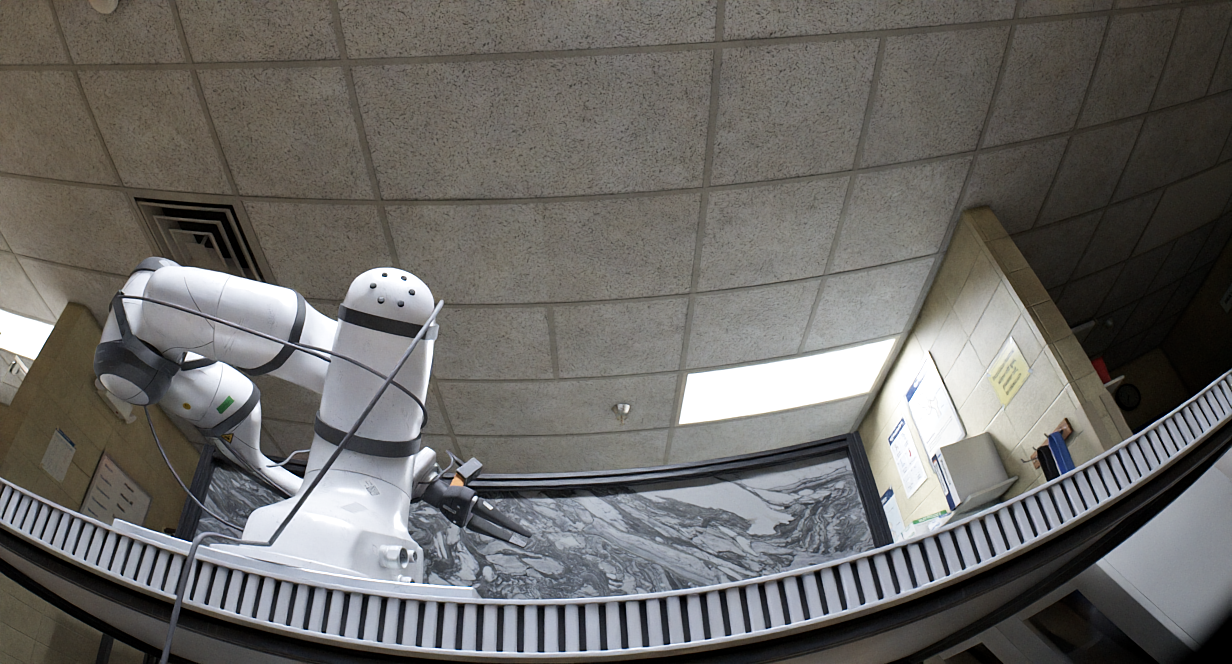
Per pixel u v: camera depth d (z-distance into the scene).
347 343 0.616
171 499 2.996
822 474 1.378
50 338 2.549
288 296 0.678
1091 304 3.001
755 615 0.263
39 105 2.246
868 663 0.669
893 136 2.311
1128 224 2.693
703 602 0.280
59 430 2.258
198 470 1.395
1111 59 2.203
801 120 2.264
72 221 2.528
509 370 2.859
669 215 2.435
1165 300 3.182
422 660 0.273
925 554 0.272
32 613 1.354
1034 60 2.190
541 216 2.427
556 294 2.617
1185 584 0.308
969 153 2.362
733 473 1.437
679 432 3.171
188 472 3.302
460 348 2.784
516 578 1.201
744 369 2.908
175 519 2.946
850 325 2.802
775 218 2.459
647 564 1.216
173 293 0.621
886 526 1.150
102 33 2.101
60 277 2.726
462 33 2.104
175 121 2.259
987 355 2.136
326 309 2.685
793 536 1.221
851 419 3.250
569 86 2.190
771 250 2.536
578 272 2.560
